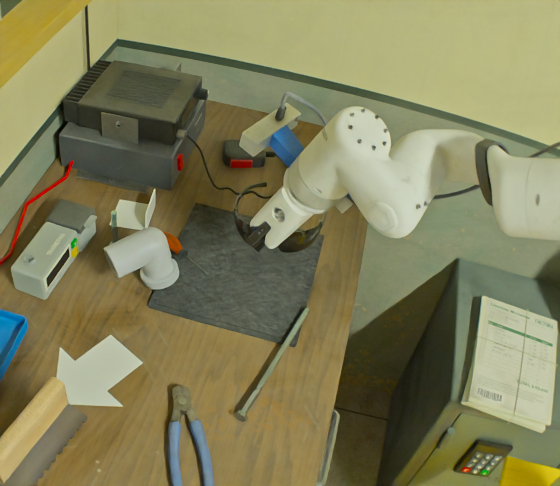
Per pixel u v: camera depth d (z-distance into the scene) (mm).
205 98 1229
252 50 1329
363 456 1814
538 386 1226
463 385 1265
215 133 1333
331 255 1112
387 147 716
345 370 1955
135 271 1062
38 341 953
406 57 1230
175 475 806
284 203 823
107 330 977
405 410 1668
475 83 1214
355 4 1187
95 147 1177
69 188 1193
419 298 1664
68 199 1172
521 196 594
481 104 1241
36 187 1190
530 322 1350
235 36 1317
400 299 1687
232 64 1366
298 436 869
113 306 1009
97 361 935
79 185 1200
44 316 986
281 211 838
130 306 1011
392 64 1252
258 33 1297
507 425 1254
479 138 685
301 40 1279
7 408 869
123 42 1402
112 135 1173
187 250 1095
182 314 1001
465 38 1155
